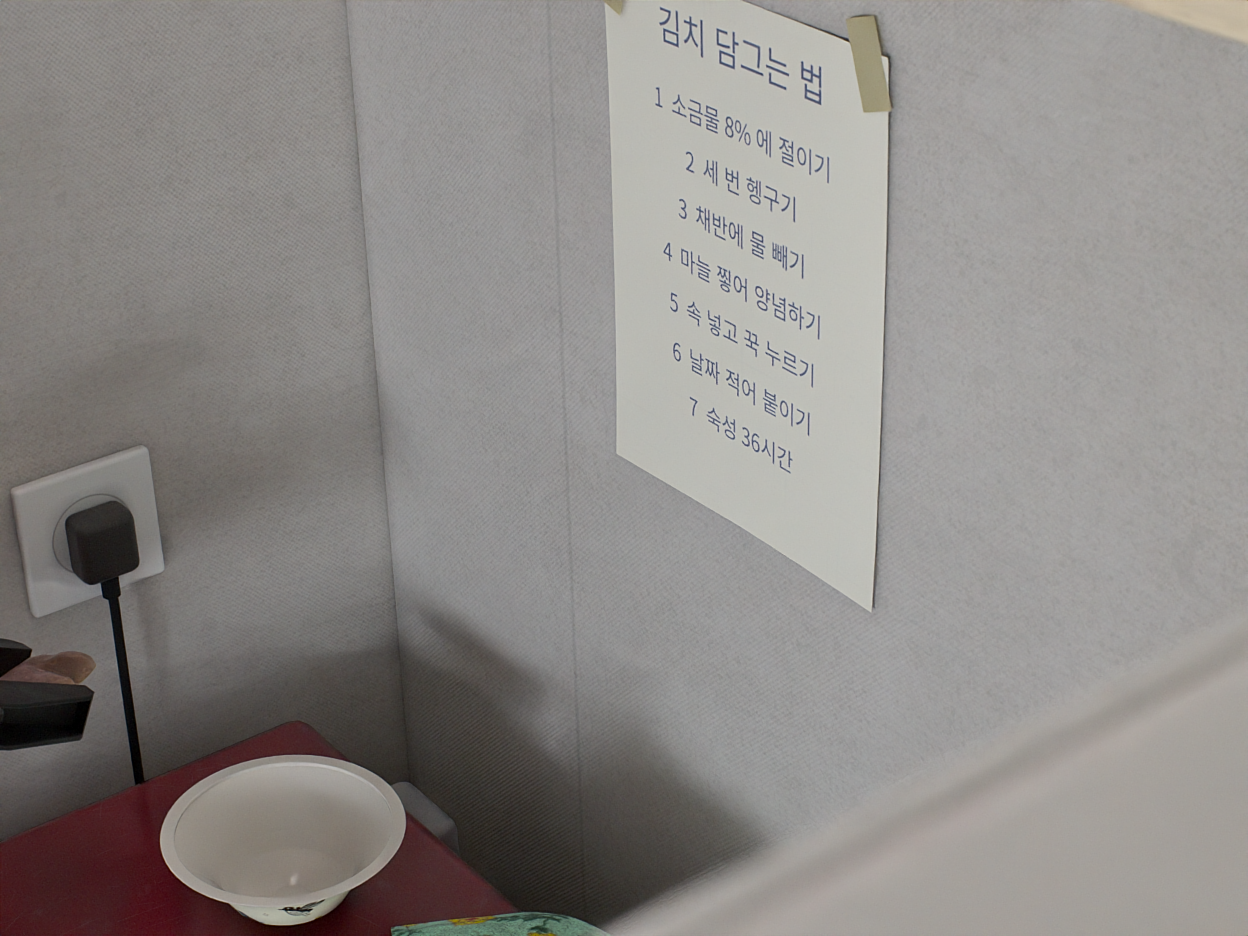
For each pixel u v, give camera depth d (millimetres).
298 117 1358
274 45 1330
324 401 1446
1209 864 136
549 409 1306
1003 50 934
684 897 1356
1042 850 138
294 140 1362
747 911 137
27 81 1248
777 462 1145
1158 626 966
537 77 1211
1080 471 975
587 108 1183
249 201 1359
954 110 968
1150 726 149
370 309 1441
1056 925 132
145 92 1293
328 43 1351
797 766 1217
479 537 1420
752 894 137
